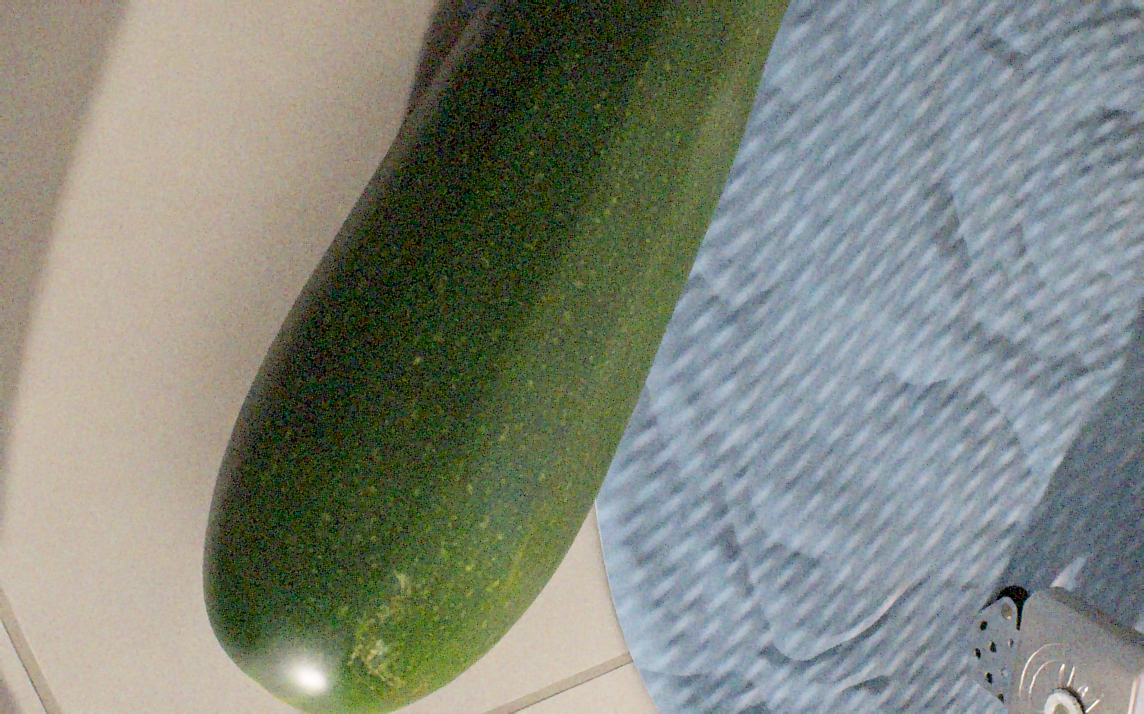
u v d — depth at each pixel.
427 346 0.158
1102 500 0.270
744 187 0.221
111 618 0.202
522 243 0.160
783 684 0.250
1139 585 0.281
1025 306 0.249
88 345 0.191
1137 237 0.256
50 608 0.198
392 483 0.156
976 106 0.234
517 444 0.160
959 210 0.238
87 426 0.194
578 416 0.165
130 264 0.190
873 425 0.243
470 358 0.158
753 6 0.171
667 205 0.168
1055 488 0.264
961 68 0.231
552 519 0.167
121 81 0.183
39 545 0.195
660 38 0.164
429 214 0.163
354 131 0.197
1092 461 0.266
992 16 0.231
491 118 0.164
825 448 0.240
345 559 0.157
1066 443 0.262
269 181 0.195
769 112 0.220
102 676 0.204
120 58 0.182
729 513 0.236
